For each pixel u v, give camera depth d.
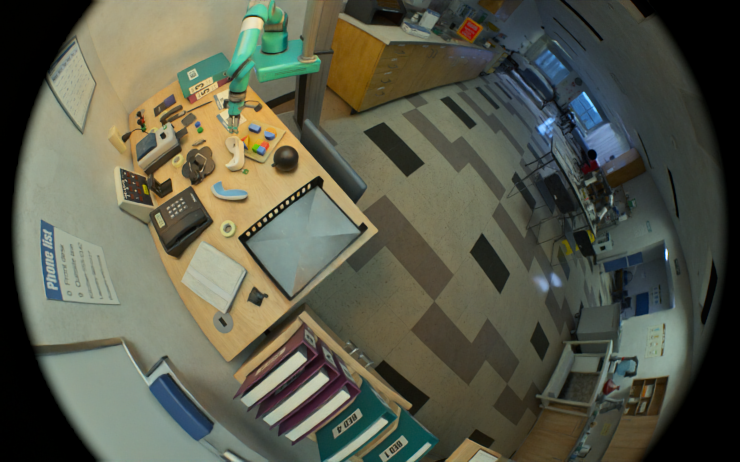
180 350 0.316
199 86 0.624
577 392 1.274
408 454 0.382
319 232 0.698
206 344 0.453
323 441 0.394
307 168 0.756
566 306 2.238
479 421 1.321
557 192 1.629
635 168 2.513
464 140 2.317
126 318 0.194
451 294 1.627
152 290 0.352
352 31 1.143
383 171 1.768
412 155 1.934
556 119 5.700
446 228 1.801
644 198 2.077
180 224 0.475
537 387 1.647
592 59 1.738
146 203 0.444
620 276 3.982
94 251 0.162
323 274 0.666
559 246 2.526
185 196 0.547
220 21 0.568
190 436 0.131
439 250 1.711
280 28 0.556
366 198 1.640
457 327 1.556
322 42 0.696
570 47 2.669
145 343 0.212
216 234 0.584
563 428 0.991
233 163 0.617
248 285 0.578
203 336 0.470
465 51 1.823
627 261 2.334
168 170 0.563
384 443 0.478
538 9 2.023
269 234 0.642
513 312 1.803
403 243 1.624
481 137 2.496
